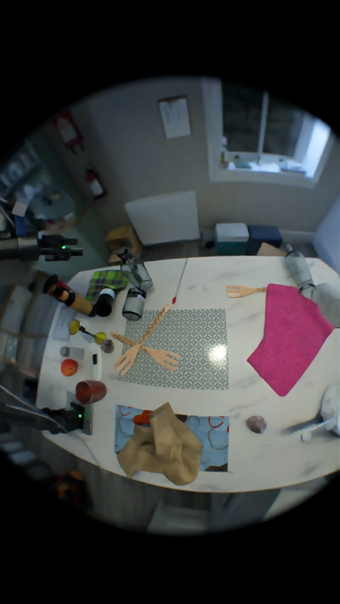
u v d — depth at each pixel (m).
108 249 1.752
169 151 0.886
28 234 0.213
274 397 0.352
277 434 0.301
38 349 1.615
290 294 0.463
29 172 0.751
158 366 0.446
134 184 1.169
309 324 0.416
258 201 1.258
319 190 0.942
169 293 0.560
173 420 0.361
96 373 0.451
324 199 1.007
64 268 1.790
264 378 0.378
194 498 0.711
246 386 0.383
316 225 1.342
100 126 0.620
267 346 0.414
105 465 0.318
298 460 0.244
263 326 0.449
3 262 1.685
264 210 1.345
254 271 0.542
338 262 1.137
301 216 1.294
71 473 0.811
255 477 0.251
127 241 1.905
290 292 0.464
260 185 1.090
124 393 0.428
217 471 0.282
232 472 0.274
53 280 0.492
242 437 0.320
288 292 0.468
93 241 1.452
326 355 0.361
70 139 0.630
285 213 1.317
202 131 0.719
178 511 0.627
